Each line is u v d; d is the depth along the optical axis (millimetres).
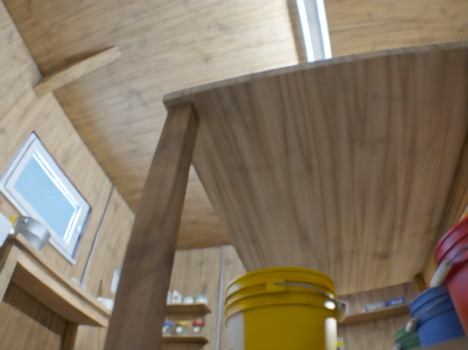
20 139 2143
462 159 854
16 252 1356
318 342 512
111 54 2326
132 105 2677
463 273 464
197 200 3489
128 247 496
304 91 752
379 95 744
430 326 653
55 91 2575
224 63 2393
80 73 2358
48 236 1705
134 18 2145
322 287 600
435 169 905
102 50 2319
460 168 877
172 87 2550
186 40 2270
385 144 848
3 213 1864
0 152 1921
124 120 2788
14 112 2100
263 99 773
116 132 2884
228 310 631
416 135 820
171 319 3492
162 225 513
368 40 2186
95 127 2848
